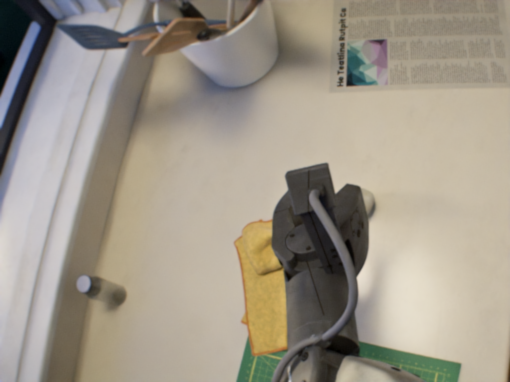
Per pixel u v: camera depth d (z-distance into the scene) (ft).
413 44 2.830
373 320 2.451
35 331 2.241
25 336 2.238
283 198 1.963
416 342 2.400
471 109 2.683
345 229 1.796
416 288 2.468
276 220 1.848
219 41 2.356
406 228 2.552
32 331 2.243
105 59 2.622
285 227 1.812
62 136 2.503
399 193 2.604
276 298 2.510
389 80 2.783
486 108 2.676
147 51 1.952
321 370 1.374
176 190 2.757
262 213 2.661
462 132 2.654
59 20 2.813
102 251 2.716
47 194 2.419
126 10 2.705
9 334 2.240
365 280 2.507
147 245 2.691
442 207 2.560
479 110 2.677
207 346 2.507
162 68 2.999
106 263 2.694
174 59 3.005
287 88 2.845
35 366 2.194
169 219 2.716
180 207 2.727
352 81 2.808
